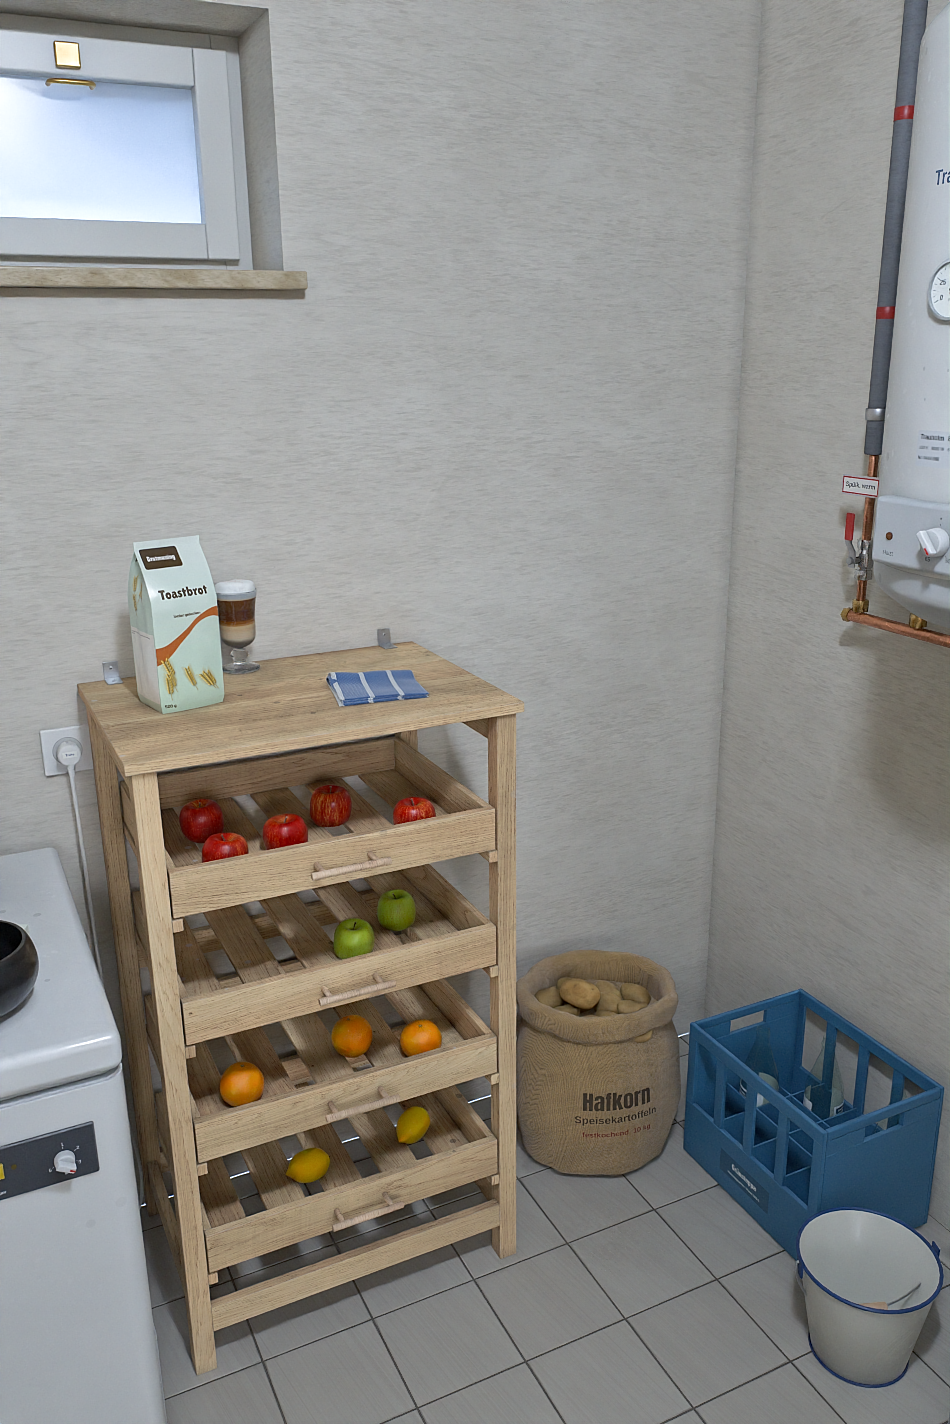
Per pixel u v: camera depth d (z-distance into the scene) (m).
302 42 1.886
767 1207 2.230
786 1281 2.131
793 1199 2.151
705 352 2.388
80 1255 1.476
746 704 2.583
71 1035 1.409
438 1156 2.065
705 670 2.616
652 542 2.457
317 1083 1.916
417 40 1.965
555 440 2.289
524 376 2.222
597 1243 2.227
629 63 2.145
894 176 1.901
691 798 2.701
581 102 2.124
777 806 2.536
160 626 1.781
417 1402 1.896
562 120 2.117
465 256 2.105
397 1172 2.027
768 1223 2.235
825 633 2.321
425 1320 2.055
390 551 2.197
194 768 2.140
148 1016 2.160
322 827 2.000
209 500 2.020
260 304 1.968
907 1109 2.134
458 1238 2.128
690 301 2.340
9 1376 1.478
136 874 2.146
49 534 1.918
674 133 2.224
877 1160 2.135
